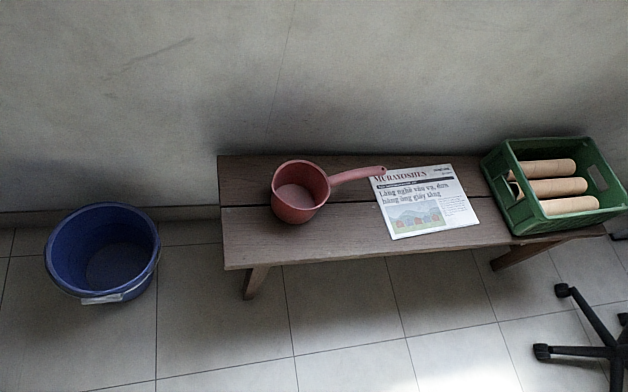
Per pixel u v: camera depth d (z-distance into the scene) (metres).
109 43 0.639
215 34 0.658
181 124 0.854
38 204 1.050
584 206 1.118
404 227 0.987
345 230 0.941
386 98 0.895
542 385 1.340
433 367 1.267
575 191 1.158
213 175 1.071
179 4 0.598
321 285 1.299
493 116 1.044
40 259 1.111
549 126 1.147
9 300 1.044
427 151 1.157
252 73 0.753
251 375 1.113
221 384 1.082
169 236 1.242
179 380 1.059
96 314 1.082
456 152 1.195
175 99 0.781
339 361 1.196
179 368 1.073
